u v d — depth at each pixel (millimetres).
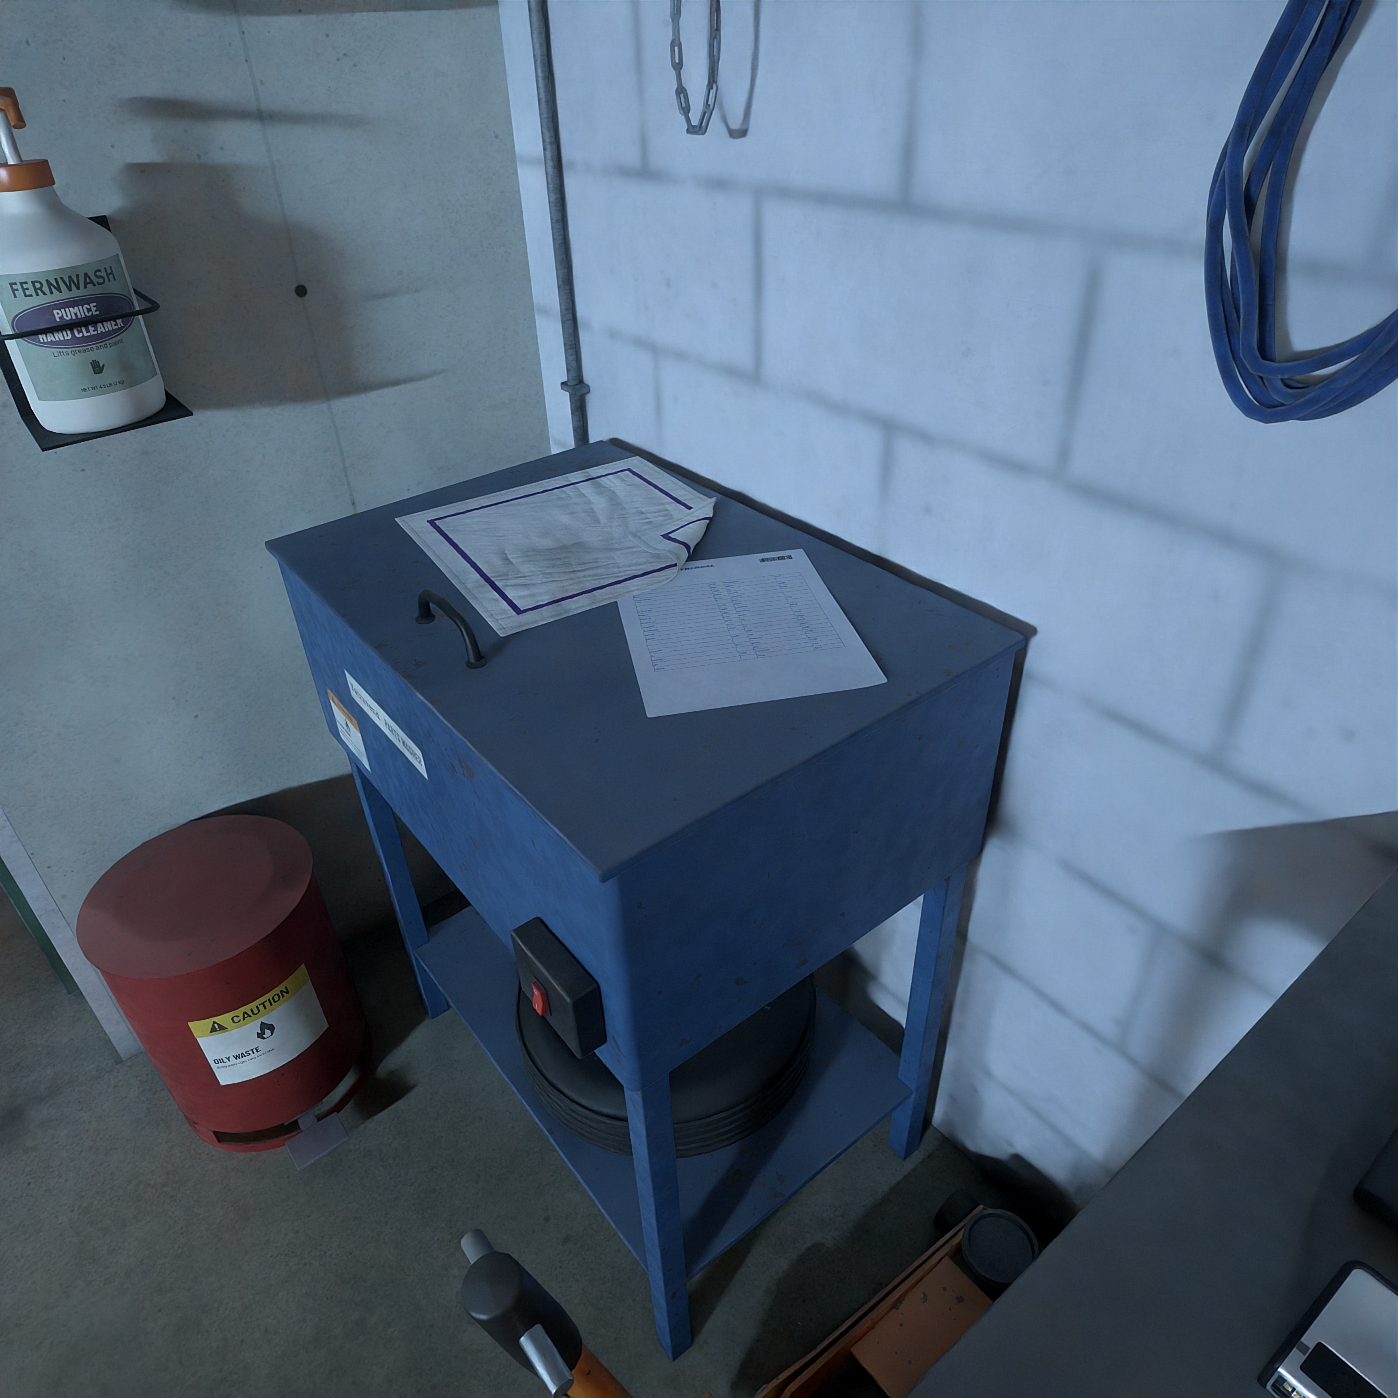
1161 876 955
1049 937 1114
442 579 1076
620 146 1182
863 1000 1490
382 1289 1297
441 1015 1663
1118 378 798
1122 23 690
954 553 1010
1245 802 852
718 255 1119
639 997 801
